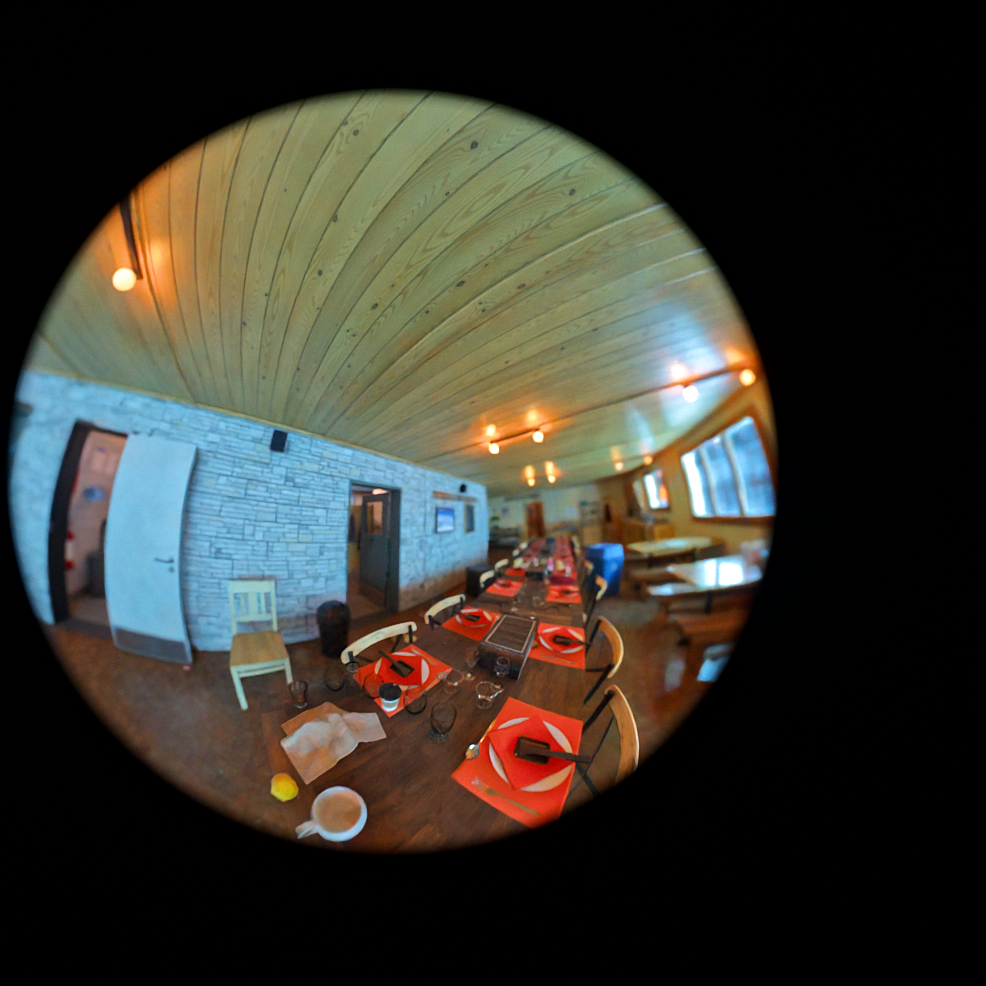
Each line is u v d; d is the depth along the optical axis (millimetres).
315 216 235
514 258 335
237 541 1269
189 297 340
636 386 644
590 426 1360
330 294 561
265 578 1356
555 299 431
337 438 2121
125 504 560
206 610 894
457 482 3933
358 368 1048
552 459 2457
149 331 357
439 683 464
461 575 3464
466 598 2617
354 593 2908
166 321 376
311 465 1922
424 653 682
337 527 1986
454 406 1426
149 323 319
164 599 595
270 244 289
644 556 1297
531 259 314
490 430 1781
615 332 414
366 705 354
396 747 186
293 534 1648
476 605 1180
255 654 681
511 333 688
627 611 847
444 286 523
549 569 1550
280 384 1132
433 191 170
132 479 630
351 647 642
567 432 1584
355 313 671
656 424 897
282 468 1705
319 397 1333
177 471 900
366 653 1328
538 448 2127
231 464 1376
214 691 408
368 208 233
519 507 7016
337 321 707
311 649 1264
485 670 494
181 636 565
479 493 4690
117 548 437
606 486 4173
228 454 1349
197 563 972
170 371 696
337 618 1321
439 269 452
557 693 240
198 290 334
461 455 2593
